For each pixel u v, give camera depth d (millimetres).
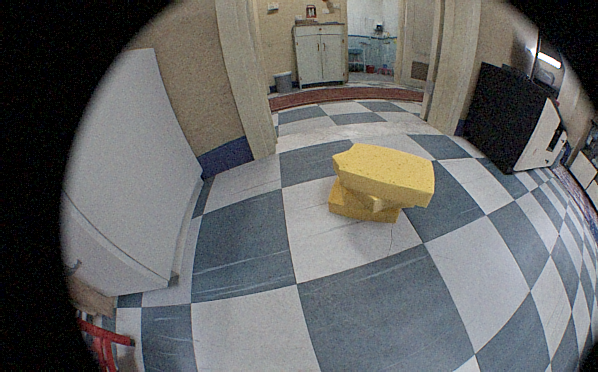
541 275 265
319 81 1556
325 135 684
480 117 571
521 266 300
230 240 385
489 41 236
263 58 1277
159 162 263
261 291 313
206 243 380
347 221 412
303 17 923
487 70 359
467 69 411
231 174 559
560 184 654
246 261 352
